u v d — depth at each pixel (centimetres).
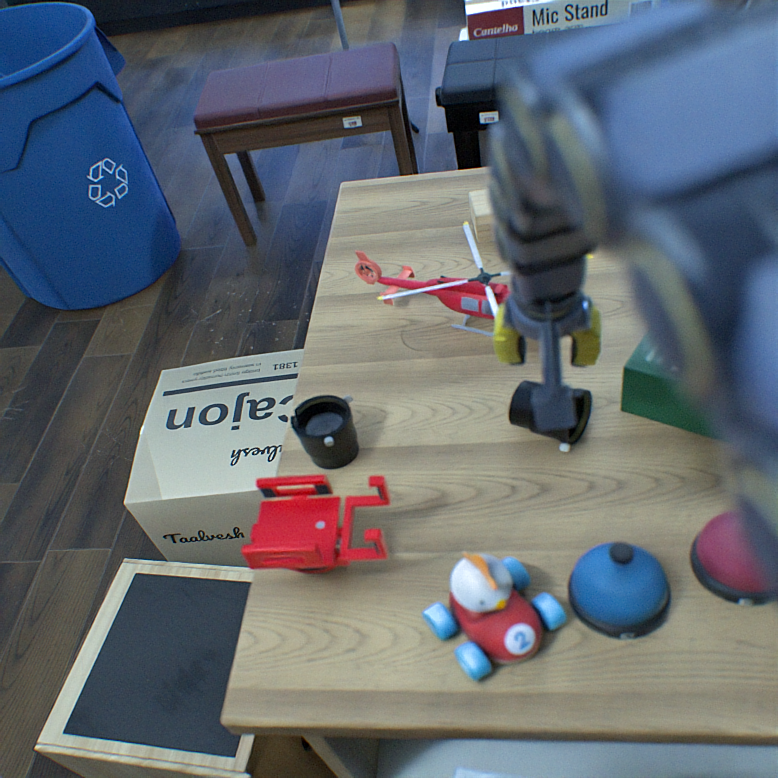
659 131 16.3
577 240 42.8
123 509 189.4
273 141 230.7
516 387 83.7
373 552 64.3
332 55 236.4
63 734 102.4
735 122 15.7
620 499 71.9
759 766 89.8
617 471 74.1
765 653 60.2
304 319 228.2
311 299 234.2
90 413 215.4
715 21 18.3
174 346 229.6
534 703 60.5
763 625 61.7
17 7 229.5
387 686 63.4
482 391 84.2
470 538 71.7
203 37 399.8
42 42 236.9
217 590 113.5
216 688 103.1
